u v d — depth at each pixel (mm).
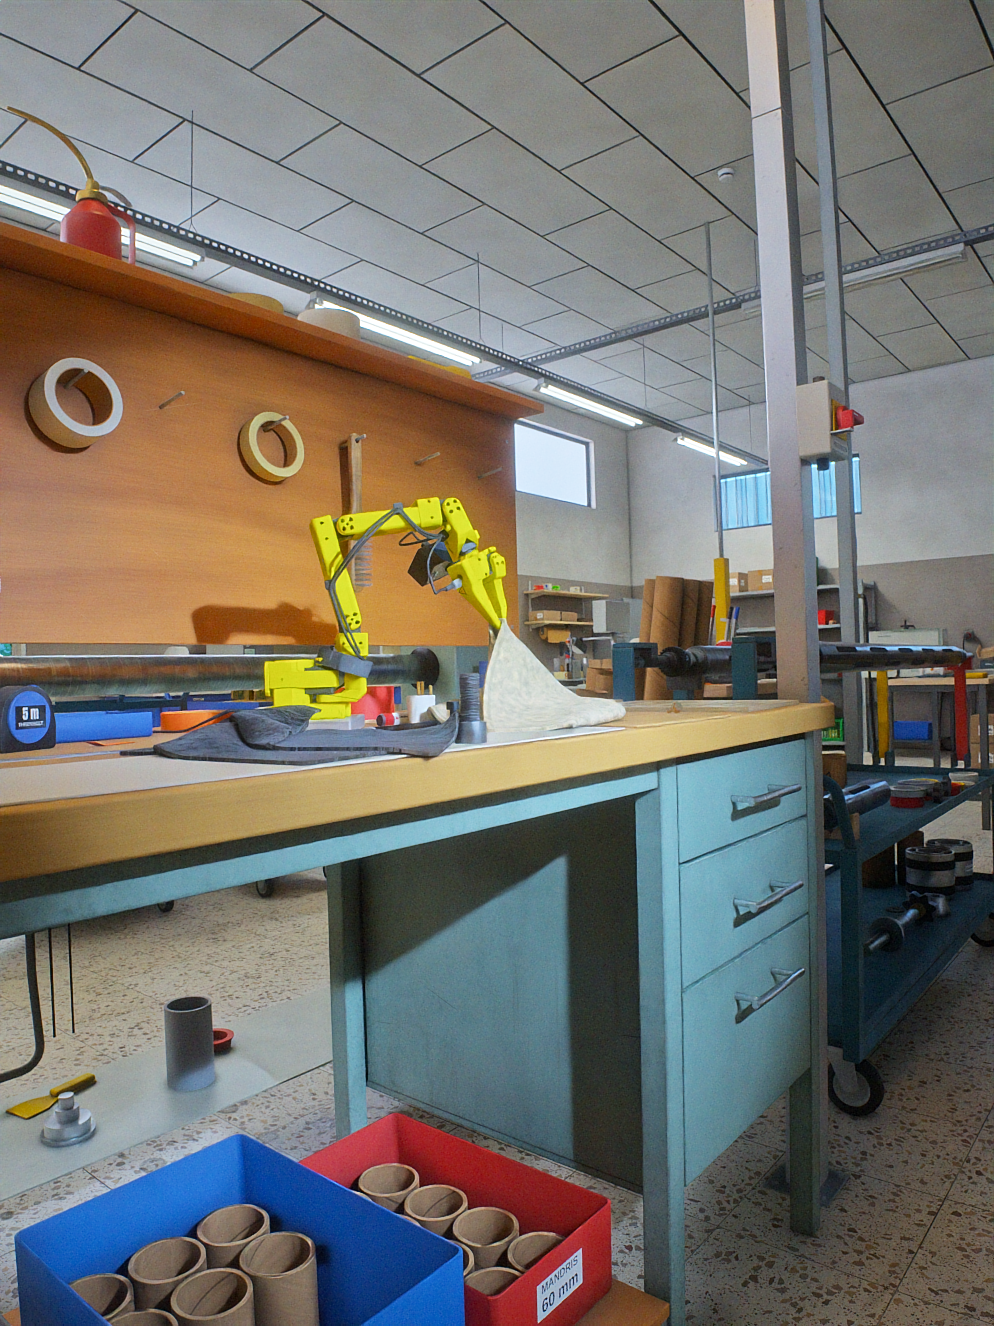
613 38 4296
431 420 1710
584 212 6043
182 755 740
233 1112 1957
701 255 6726
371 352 1483
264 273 5114
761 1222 1504
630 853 1173
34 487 1132
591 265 6894
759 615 10658
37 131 4859
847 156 5372
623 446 11752
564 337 8391
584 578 10943
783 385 1620
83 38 4137
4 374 1105
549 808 927
